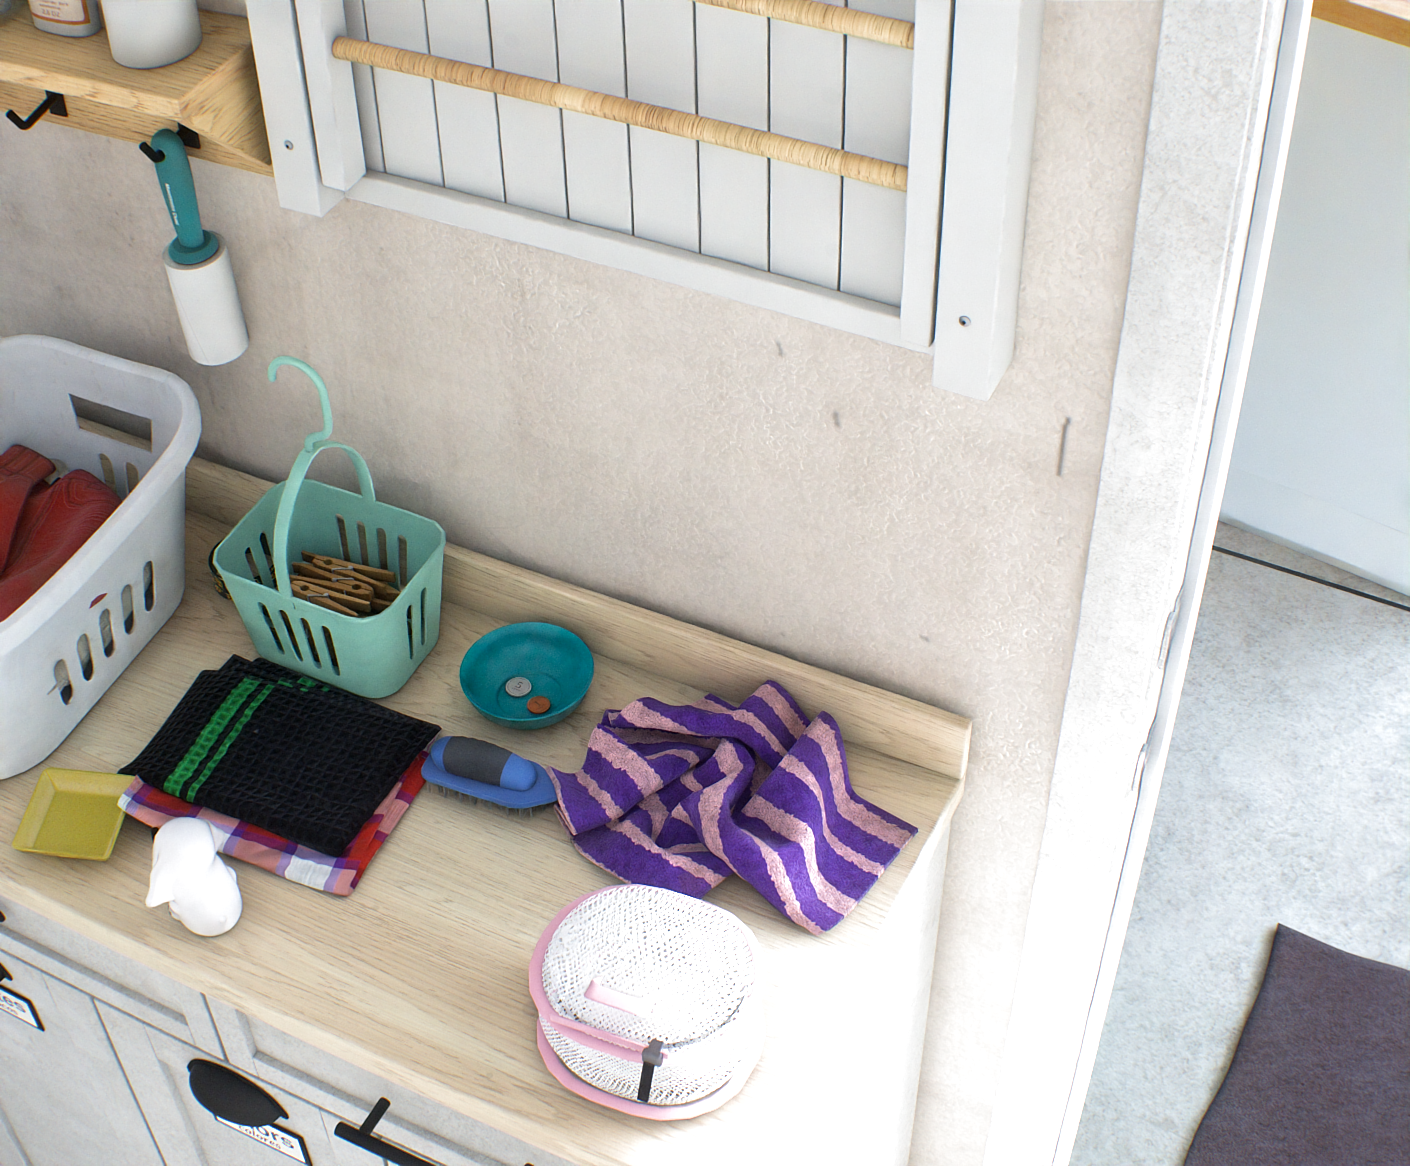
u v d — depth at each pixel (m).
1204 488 1.381
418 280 1.553
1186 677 2.894
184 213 1.548
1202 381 1.268
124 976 1.627
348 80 1.410
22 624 1.495
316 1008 1.463
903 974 1.682
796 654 1.635
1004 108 1.155
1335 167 2.624
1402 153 2.550
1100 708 1.495
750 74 1.274
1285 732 2.812
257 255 1.620
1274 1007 2.472
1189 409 1.286
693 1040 1.430
